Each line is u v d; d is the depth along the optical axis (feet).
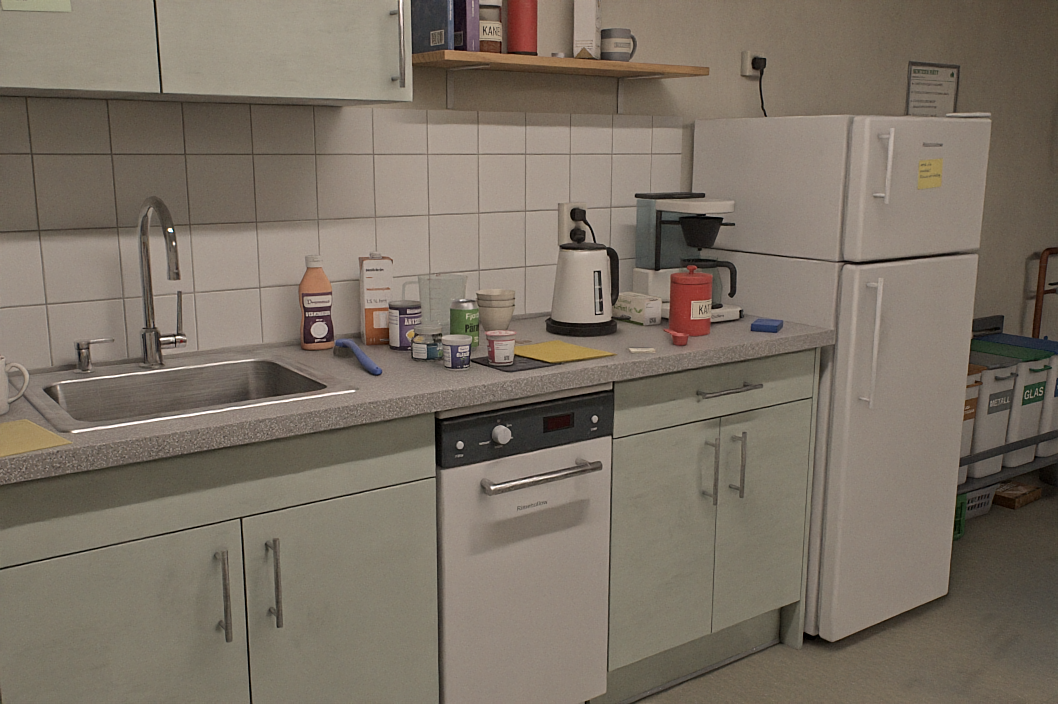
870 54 11.402
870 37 11.353
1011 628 9.786
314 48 6.533
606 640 7.813
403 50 6.739
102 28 5.796
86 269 6.960
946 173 8.984
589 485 7.444
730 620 8.686
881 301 8.511
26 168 6.648
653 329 8.618
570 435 7.239
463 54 7.623
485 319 8.413
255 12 6.278
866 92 11.473
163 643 5.786
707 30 9.928
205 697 5.991
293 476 6.081
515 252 9.008
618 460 7.612
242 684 6.116
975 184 9.270
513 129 8.781
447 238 8.578
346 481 6.296
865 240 8.481
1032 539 12.003
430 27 7.778
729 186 9.527
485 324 8.440
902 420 9.229
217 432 5.625
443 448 6.630
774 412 8.569
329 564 6.324
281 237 7.727
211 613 5.924
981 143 9.215
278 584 5.983
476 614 7.030
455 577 6.872
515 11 8.306
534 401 7.032
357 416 6.116
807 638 9.533
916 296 9.034
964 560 11.379
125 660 5.675
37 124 6.643
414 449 6.546
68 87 5.745
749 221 9.378
